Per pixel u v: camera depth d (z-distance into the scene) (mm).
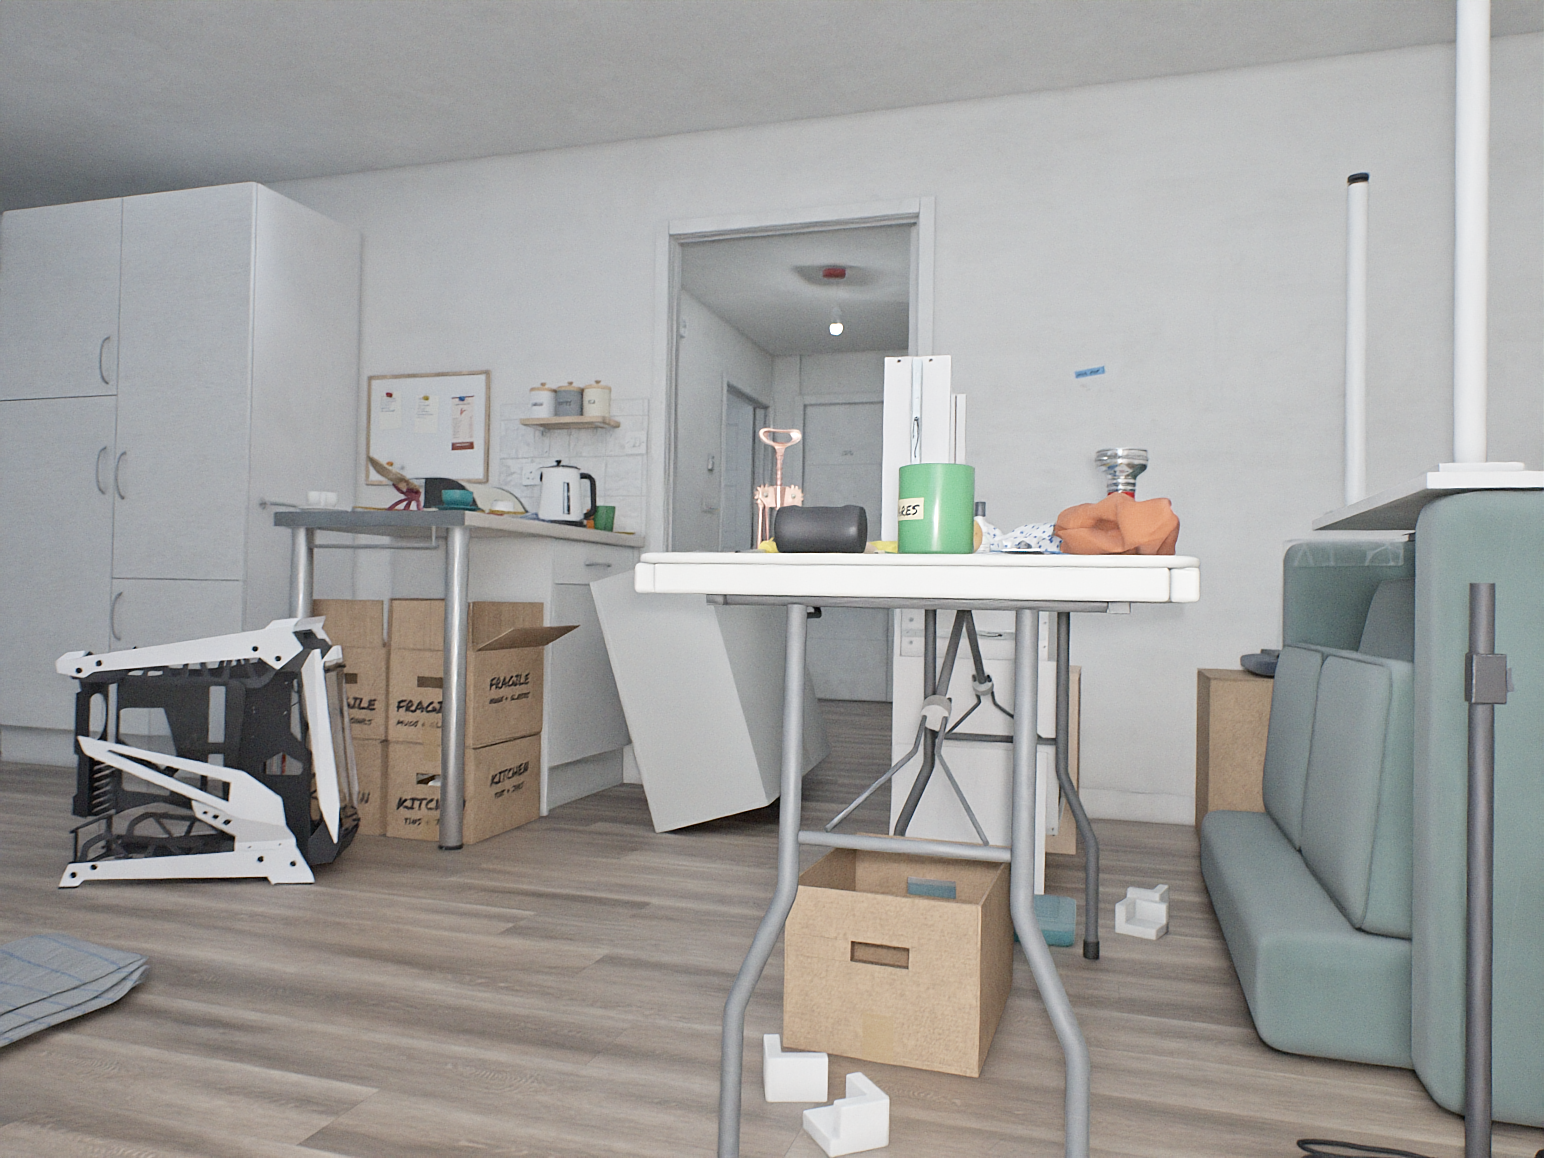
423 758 3062
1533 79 3228
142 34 3393
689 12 3206
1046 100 3652
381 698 3113
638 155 4101
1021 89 3647
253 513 3915
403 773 3081
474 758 3019
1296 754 2253
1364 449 2264
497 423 4258
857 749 5076
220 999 1843
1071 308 3613
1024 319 3658
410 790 3074
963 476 1151
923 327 3747
